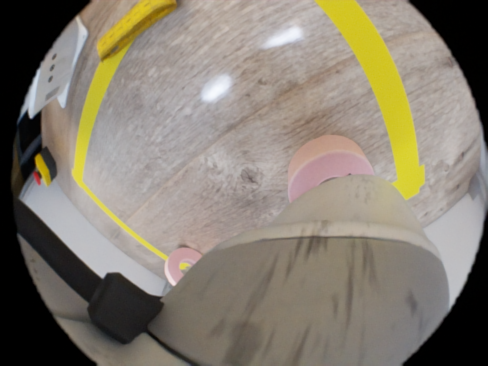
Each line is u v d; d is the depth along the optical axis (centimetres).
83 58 8.9
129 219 26.0
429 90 7.0
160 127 14.1
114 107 13.1
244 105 12.0
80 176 22.1
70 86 11.0
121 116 13.7
